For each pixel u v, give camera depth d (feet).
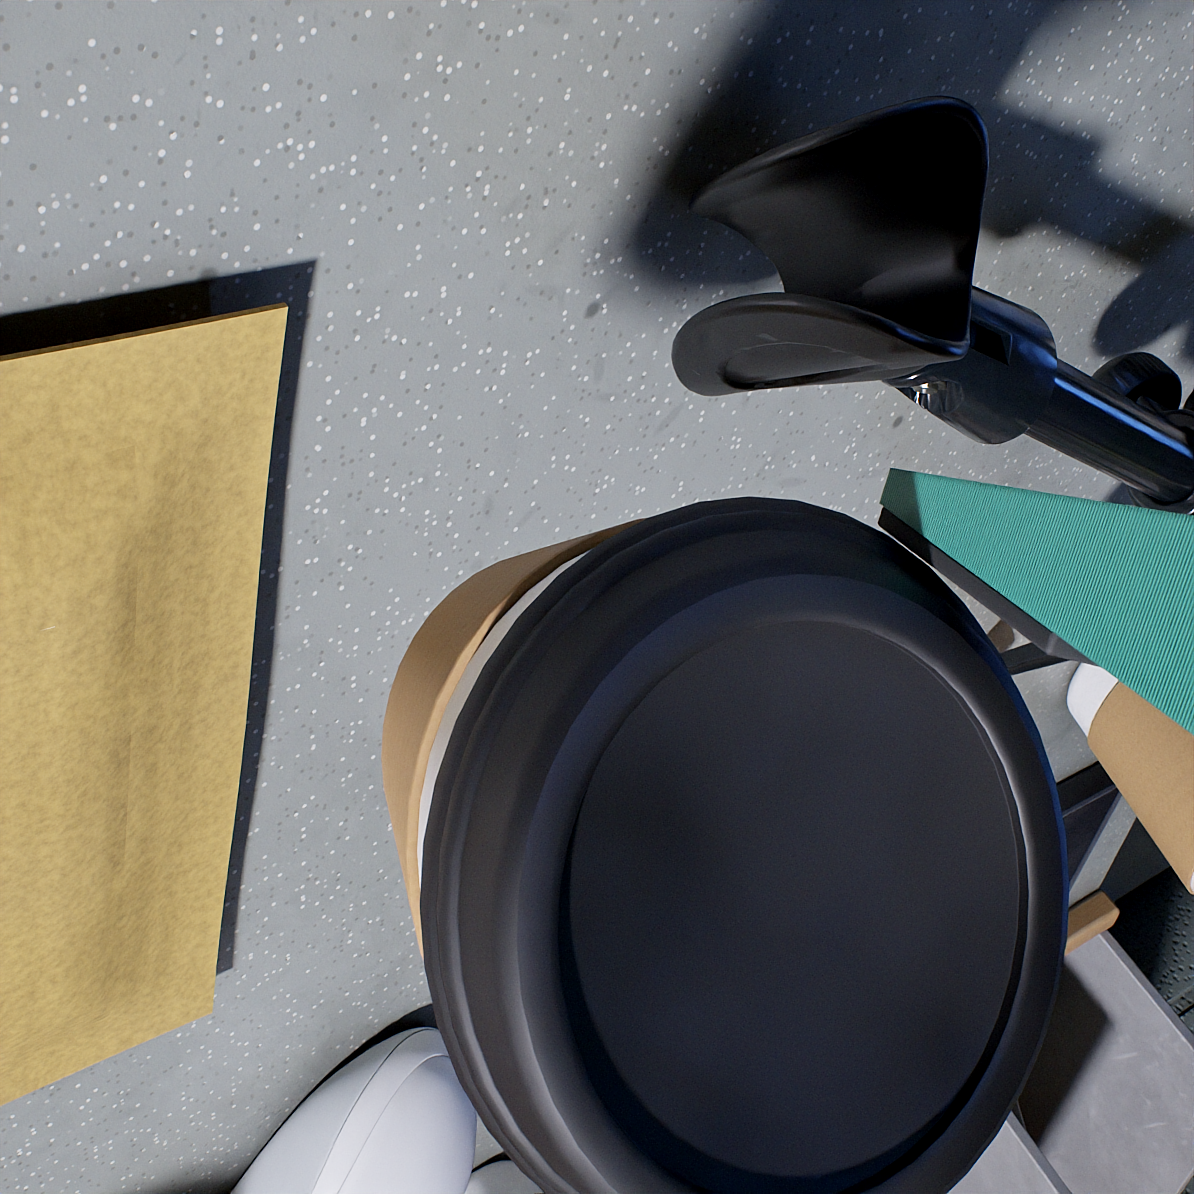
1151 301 1.520
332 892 1.339
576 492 1.202
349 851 1.317
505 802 0.484
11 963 1.060
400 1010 1.524
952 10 1.117
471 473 1.122
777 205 1.048
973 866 0.527
